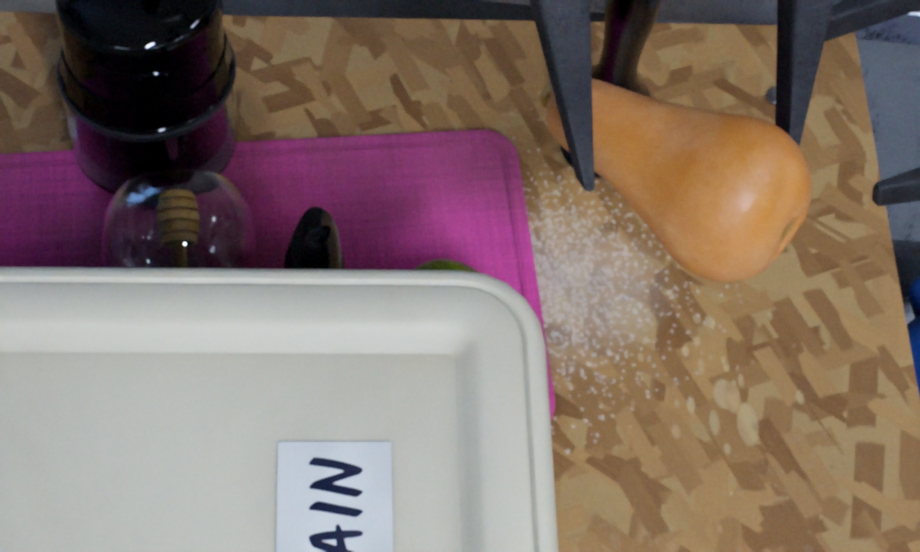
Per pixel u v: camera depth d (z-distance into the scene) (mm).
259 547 783
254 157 1140
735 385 1085
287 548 783
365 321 830
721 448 1064
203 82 1057
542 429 810
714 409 1076
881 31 1327
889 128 1771
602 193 1148
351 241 1113
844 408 1082
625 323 1102
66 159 1130
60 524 783
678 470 1055
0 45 1175
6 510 784
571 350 1090
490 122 1170
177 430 808
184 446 805
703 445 1064
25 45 1177
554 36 721
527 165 1155
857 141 1181
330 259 913
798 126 766
